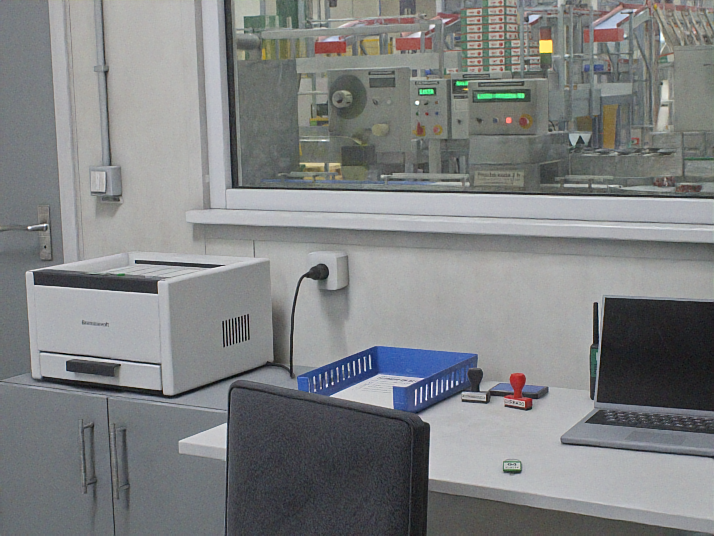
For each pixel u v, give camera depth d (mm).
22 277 3788
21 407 3142
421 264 3109
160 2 3401
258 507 2265
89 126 3580
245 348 3173
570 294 2925
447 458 2403
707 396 2575
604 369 2668
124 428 2975
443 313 3096
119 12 3474
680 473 2273
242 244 3369
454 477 2289
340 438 2123
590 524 2743
